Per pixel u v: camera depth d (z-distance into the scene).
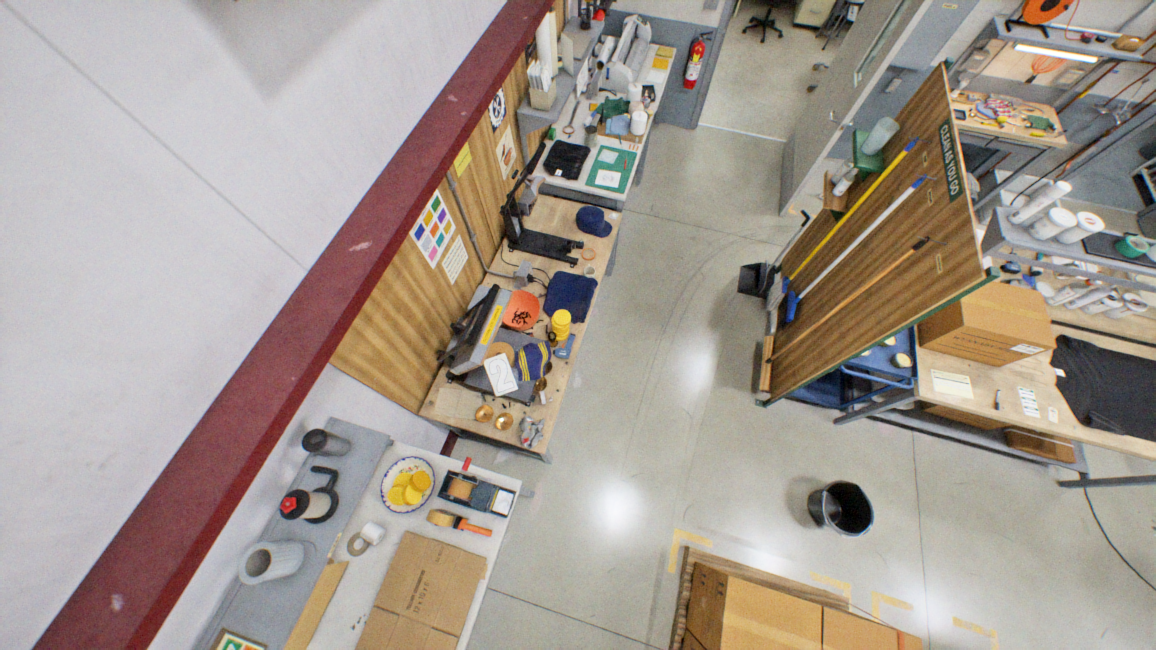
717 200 3.951
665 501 2.709
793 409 3.014
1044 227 2.002
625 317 3.340
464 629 1.651
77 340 0.778
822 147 3.189
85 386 0.808
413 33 1.443
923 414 2.811
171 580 0.893
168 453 1.000
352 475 1.427
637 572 2.521
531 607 2.428
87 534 0.878
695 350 3.217
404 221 1.371
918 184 1.765
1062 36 2.813
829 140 3.082
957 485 2.791
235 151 0.966
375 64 1.312
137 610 0.861
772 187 4.045
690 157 4.218
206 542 0.953
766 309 3.218
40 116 0.660
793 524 2.661
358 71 1.254
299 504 1.248
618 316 3.344
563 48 2.449
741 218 3.852
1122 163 4.303
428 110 1.616
